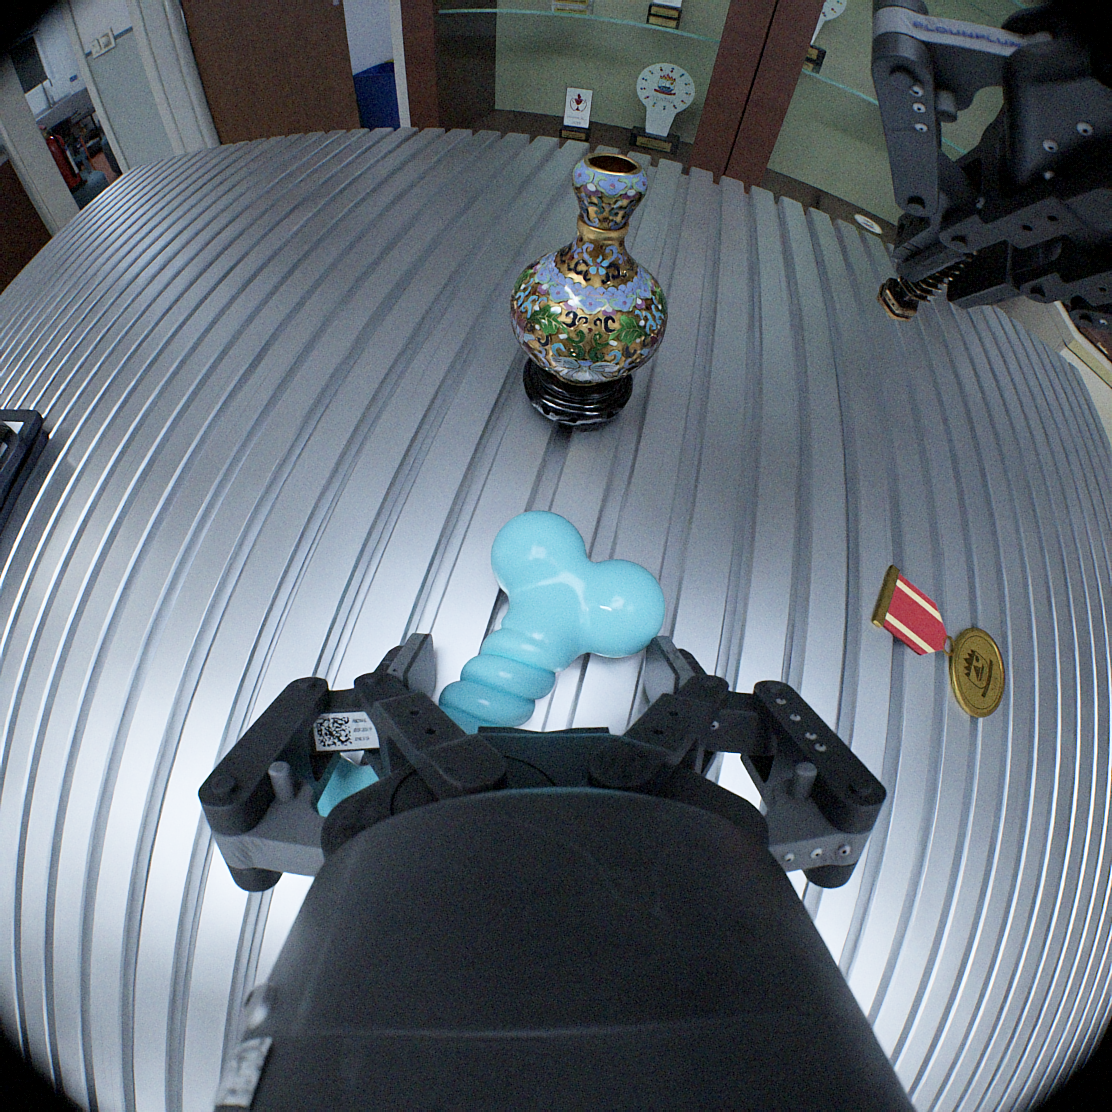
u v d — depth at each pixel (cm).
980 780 17.1
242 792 7.3
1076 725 18.4
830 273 31.5
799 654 19.7
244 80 96.9
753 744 12.4
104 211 34.3
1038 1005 10.4
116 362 23.7
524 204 31.3
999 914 13.9
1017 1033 9.8
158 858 13.6
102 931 11.3
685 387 24.6
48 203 110.8
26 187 96.4
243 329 25.6
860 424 25.0
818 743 9.7
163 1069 8.5
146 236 31.0
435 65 52.0
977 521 23.2
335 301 25.9
